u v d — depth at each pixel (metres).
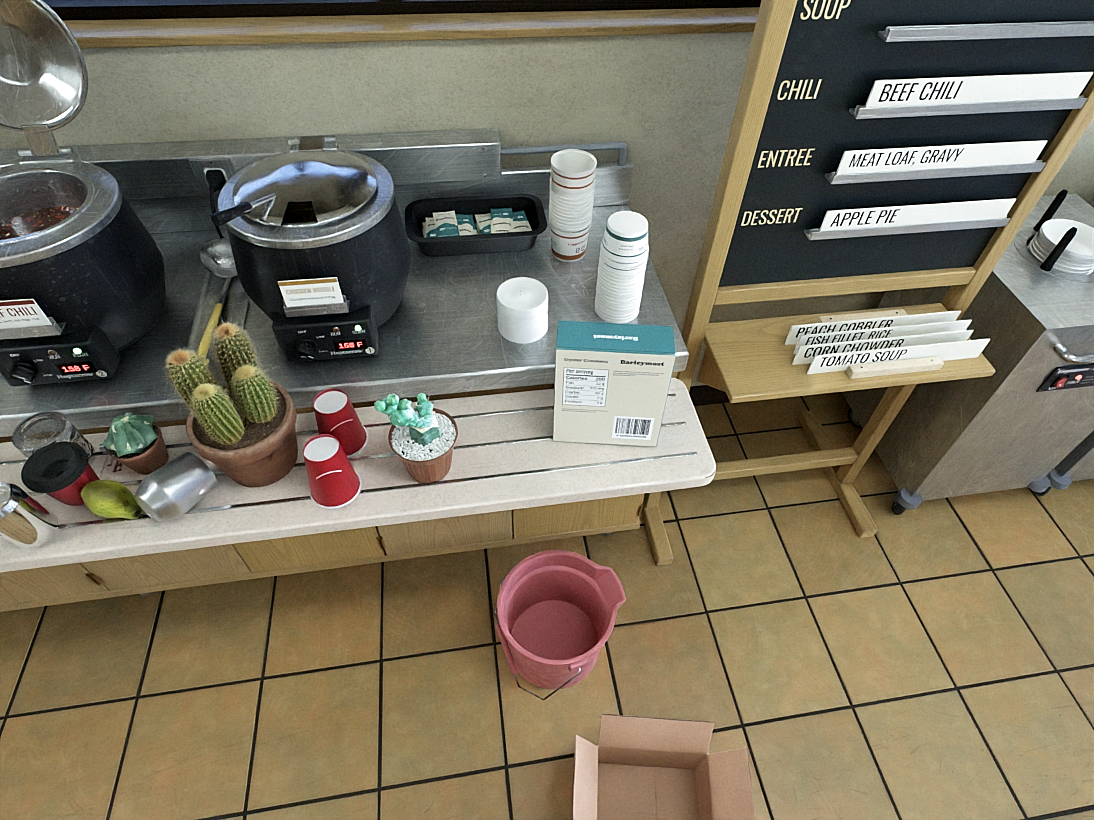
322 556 1.756
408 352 1.327
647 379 1.135
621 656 1.835
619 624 1.897
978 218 1.393
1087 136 1.836
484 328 1.382
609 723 1.501
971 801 1.634
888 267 1.493
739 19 1.447
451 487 1.193
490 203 1.595
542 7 1.432
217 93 1.385
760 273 1.443
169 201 1.499
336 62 1.378
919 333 1.525
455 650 1.831
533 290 1.333
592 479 1.216
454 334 1.366
